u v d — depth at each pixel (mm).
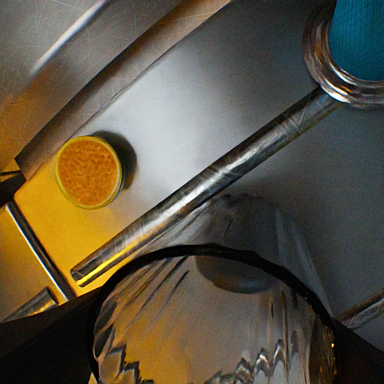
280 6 149
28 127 163
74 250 196
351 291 161
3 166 180
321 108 150
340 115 151
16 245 207
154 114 172
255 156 161
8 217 205
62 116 187
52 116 170
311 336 97
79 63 143
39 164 196
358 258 158
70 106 185
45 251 204
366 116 148
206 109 165
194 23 162
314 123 154
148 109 172
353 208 155
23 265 208
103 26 129
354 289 160
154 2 135
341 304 163
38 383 58
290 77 154
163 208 176
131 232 182
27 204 200
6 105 134
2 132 148
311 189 159
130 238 182
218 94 163
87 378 85
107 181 166
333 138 153
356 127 150
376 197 152
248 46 156
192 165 171
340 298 163
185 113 168
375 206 153
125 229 185
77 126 186
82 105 183
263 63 156
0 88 132
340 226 158
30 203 199
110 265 190
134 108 174
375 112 146
